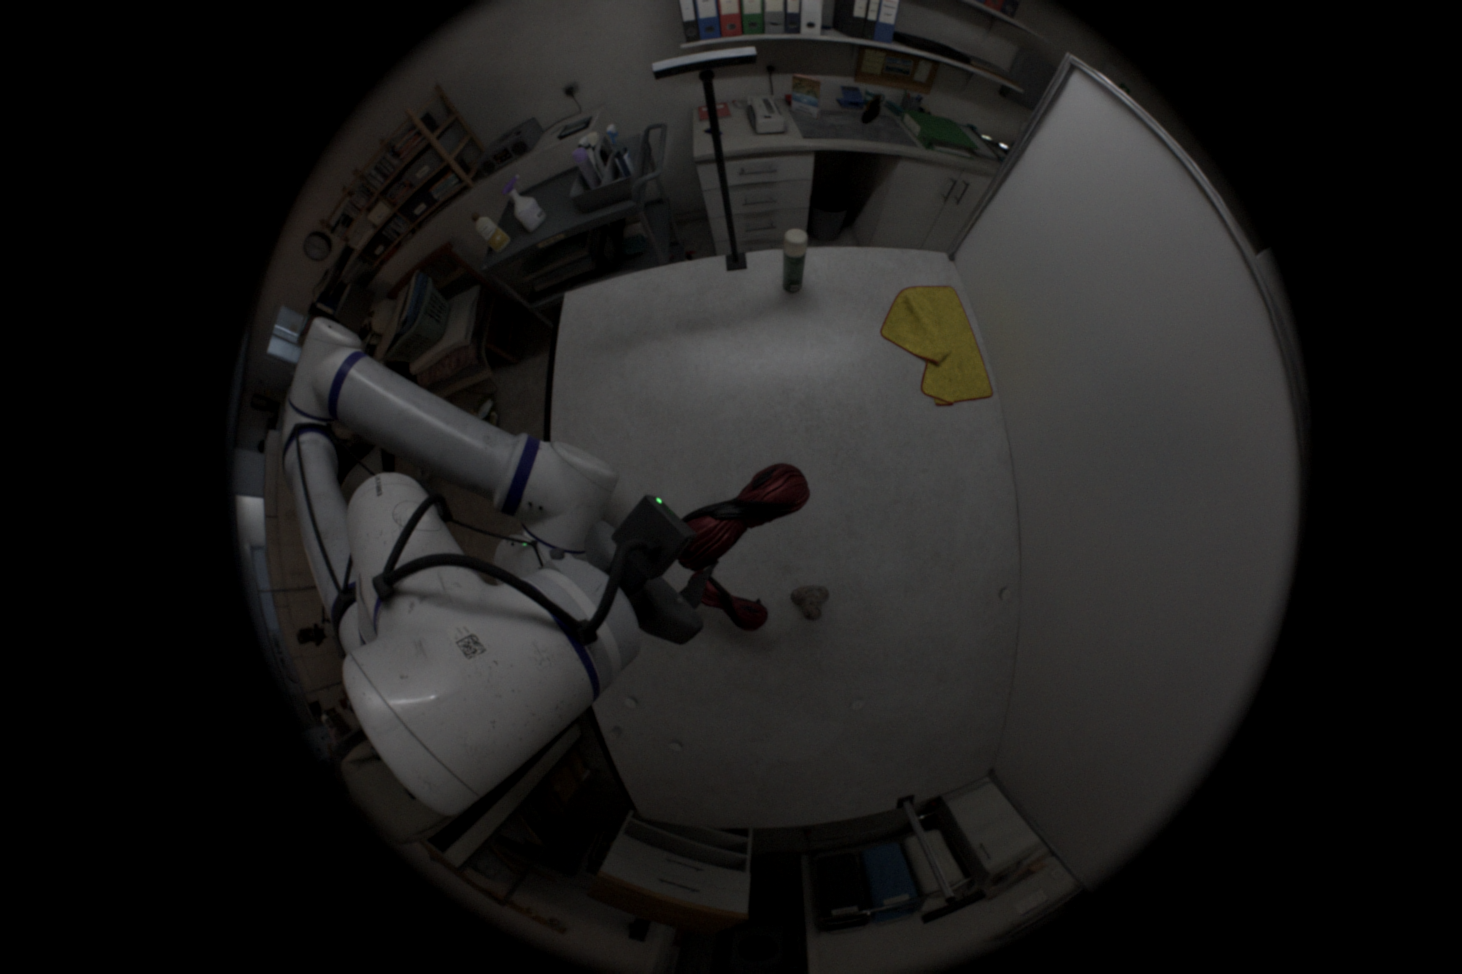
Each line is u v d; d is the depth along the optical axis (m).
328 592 0.087
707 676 0.709
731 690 0.703
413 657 0.067
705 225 1.813
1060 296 0.469
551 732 0.109
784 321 0.818
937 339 0.790
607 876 0.470
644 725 0.687
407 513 0.132
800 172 1.064
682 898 0.480
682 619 0.244
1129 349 0.324
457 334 1.214
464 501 1.615
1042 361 0.584
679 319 0.826
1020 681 0.637
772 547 0.749
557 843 0.908
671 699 0.700
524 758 0.087
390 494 0.131
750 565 0.745
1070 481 0.538
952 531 0.743
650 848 0.768
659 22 0.416
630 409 0.797
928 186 1.107
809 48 0.653
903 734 0.669
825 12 0.426
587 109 0.793
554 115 0.744
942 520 0.747
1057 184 0.334
